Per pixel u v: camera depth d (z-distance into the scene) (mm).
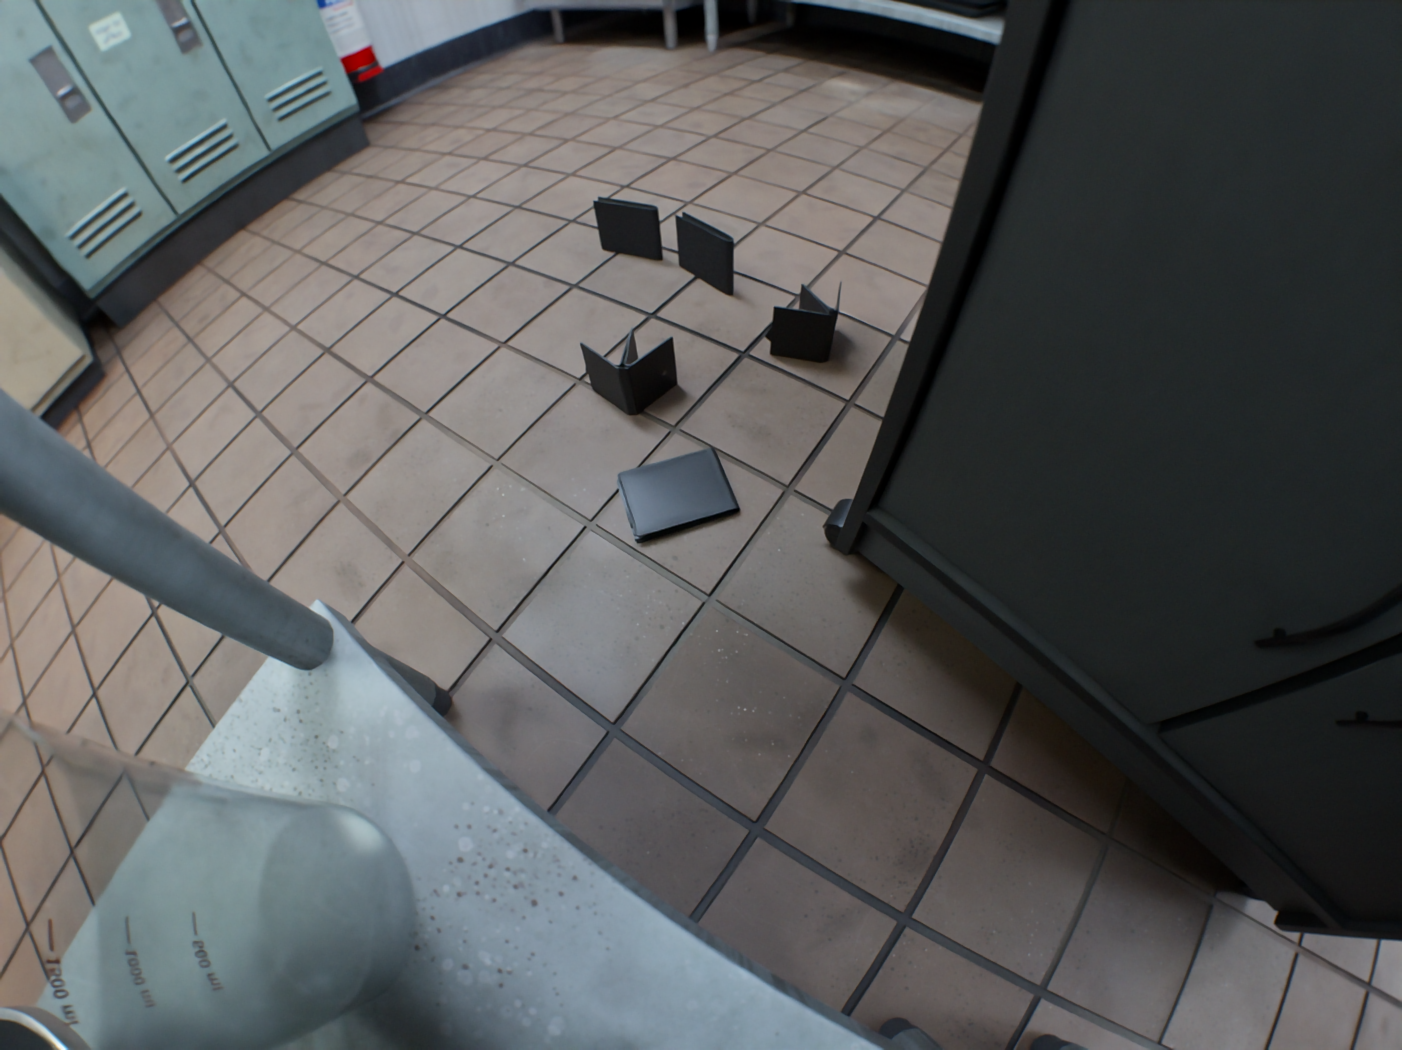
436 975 224
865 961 373
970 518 348
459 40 1498
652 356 599
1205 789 298
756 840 429
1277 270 122
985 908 385
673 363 638
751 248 817
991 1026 333
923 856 412
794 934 389
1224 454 181
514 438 645
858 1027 221
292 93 960
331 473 639
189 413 732
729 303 748
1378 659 154
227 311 880
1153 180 139
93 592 569
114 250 808
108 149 676
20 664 511
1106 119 136
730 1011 216
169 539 191
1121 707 336
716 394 663
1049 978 349
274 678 304
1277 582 187
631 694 495
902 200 900
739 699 489
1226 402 168
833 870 413
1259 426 160
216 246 1053
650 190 933
